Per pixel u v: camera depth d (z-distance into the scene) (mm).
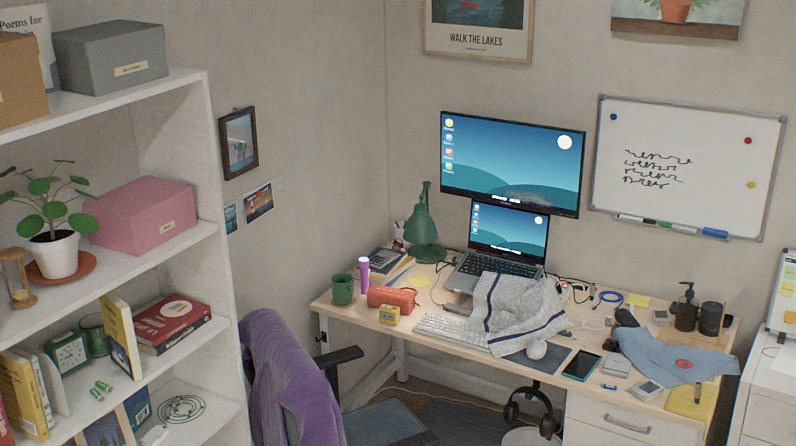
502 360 2546
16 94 1483
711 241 2727
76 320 2024
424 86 3097
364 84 3046
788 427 2382
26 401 1657
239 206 2525
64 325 1993
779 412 2380
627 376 2441
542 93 2849
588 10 2651
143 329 2023
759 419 2425
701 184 2660
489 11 2828
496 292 2784
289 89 2640
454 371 3566
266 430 2415
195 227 2001
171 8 2119
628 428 2363
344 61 2894
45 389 1702
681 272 2827
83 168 1948
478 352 2591
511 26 2806
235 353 2188
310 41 2689
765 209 2577
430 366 3625
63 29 1844
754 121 2497
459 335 2643
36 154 1825
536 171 2716
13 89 1475
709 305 2632
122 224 1829
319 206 2941
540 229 2834
